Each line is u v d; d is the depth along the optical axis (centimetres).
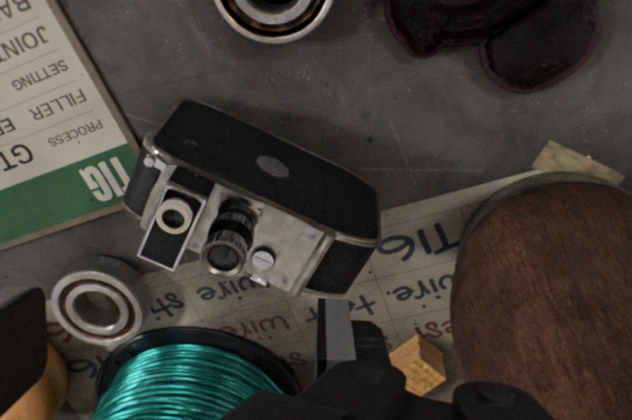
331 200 31.7
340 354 10.5
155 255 27.9
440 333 41.1
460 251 34.8
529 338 25.0
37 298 13.7
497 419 8.2
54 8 32.5
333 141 35.0
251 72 33.5
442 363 40.9
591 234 27.0
